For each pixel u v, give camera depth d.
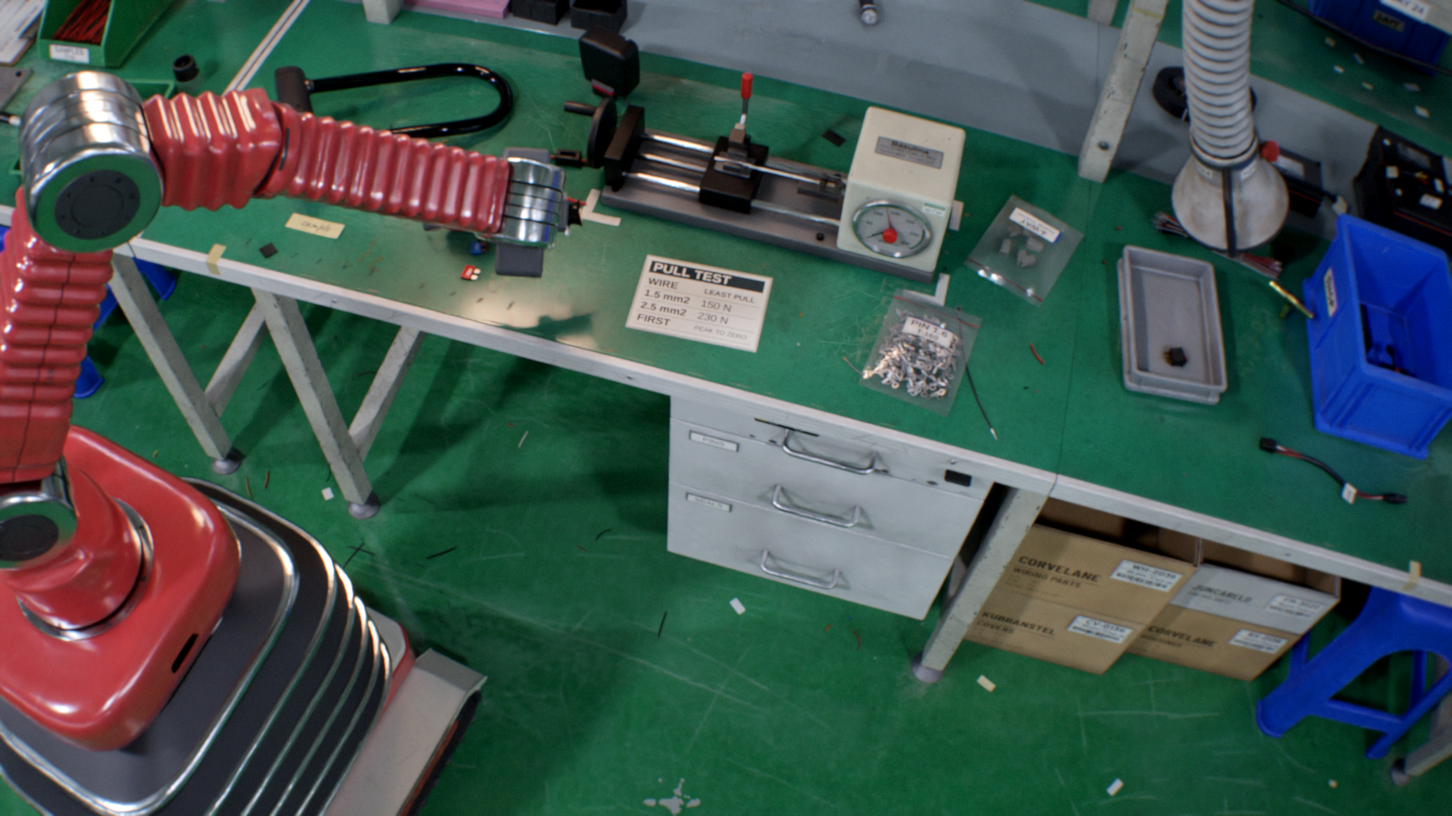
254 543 1.412
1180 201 1.398
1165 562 1.605
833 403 1.350
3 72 1.716
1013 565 1.747
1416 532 1.224
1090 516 1.879
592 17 1.671
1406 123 1.614
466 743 1.960
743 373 1.374
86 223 0.806
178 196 0.855
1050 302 1.418
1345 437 1.293
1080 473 1.292
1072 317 1.405
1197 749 1.885
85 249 0.827
